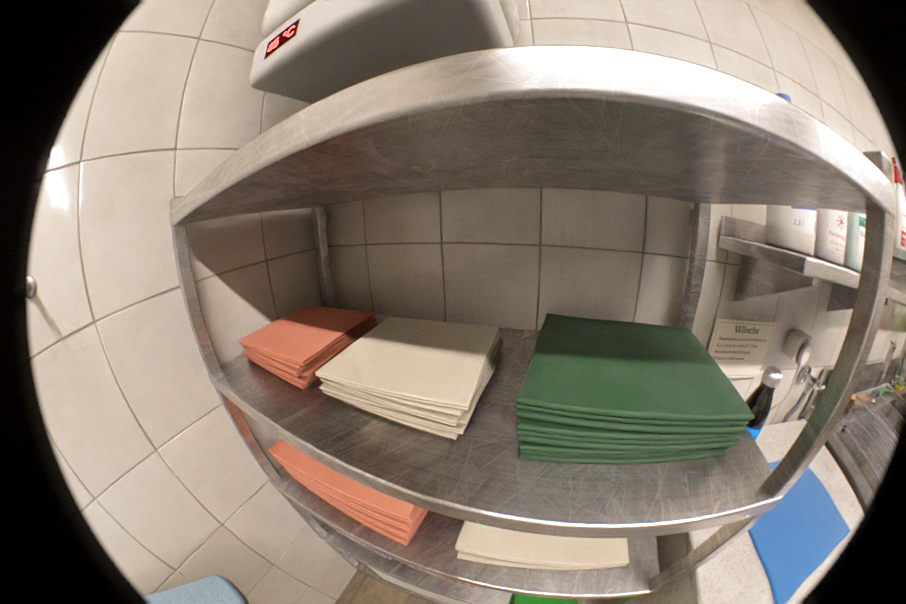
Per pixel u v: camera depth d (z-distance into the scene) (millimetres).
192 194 180
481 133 136
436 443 252
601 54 68
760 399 265
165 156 198
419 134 132
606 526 146
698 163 129
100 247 112
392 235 577
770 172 87
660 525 131
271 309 501
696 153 111
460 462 228
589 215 449
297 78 242
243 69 274
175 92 160
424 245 562
